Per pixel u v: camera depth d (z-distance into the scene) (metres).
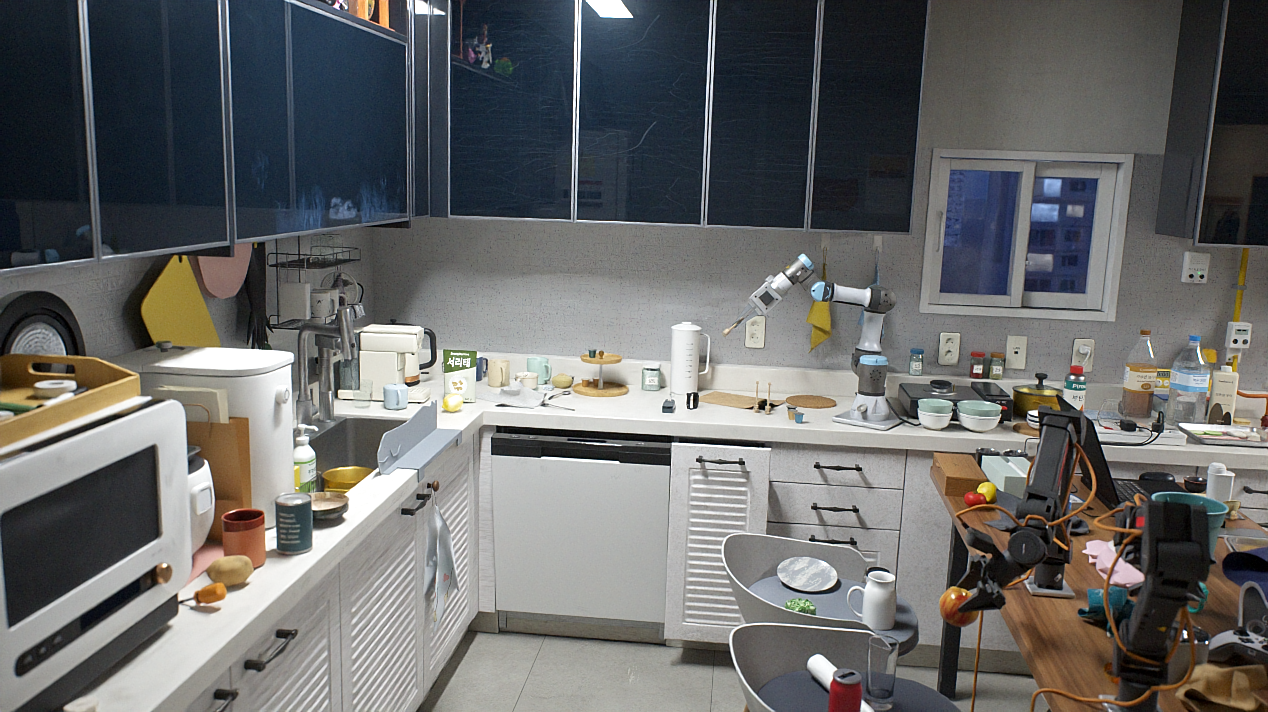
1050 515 2.020
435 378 3.942
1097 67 3.620
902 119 3.393
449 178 3.590
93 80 1.722
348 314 2.931
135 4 1.828
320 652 2.219
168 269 2.511
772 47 3.398
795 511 3.422
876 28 3.353
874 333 3.509
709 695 3.282
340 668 2.331
